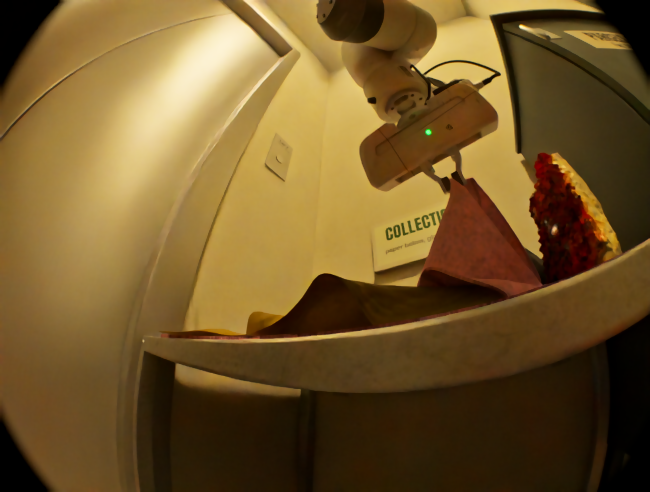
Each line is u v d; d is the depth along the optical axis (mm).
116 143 285
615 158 88
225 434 270
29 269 126
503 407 231
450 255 203
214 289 355
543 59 128
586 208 80
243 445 285
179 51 426
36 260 140
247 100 535
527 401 210
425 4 890
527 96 225
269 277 472
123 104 291
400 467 269
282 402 391
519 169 370
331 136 901
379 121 752
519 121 303
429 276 149
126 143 305
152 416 172
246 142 496
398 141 276
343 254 571
